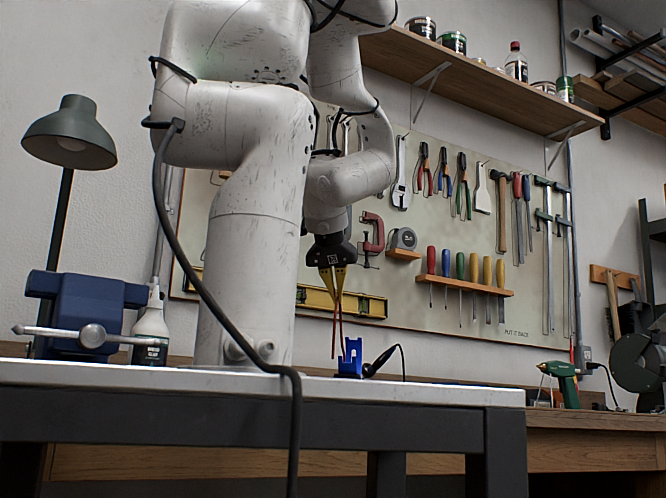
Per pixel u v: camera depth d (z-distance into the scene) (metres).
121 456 0.818
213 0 0.654
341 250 1.076
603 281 2.470
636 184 2.781
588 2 2.842
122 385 0.422
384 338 1.850
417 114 2.084
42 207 1.404
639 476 1.511
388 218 1.930
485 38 2.404
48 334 0.687
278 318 0.579
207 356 0.560
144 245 1.513
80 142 1.030
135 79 1.588
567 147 2.524
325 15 0.859
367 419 0.471
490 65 2.387
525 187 2.285
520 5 2.576
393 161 0.998
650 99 2.542
